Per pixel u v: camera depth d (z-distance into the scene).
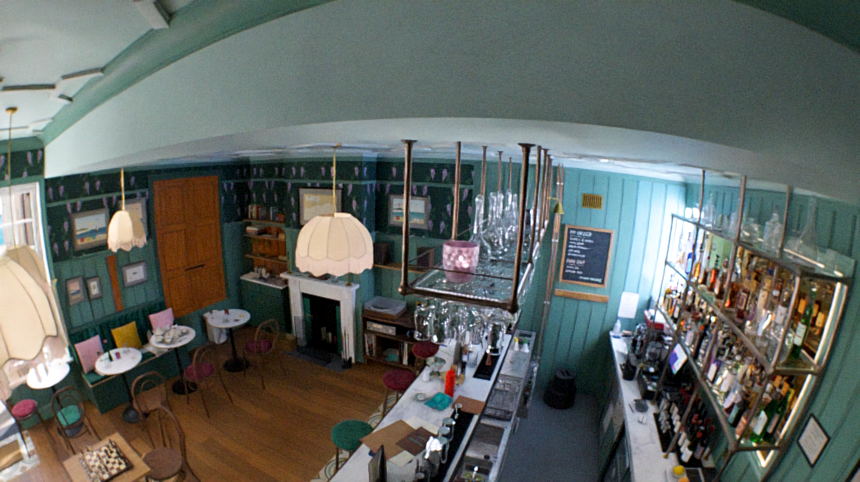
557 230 3.794
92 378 2.853
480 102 0.699
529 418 3.759
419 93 0.744
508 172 4.017
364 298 4.820
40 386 2.059
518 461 3.088
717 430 1.738
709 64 0.486
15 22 0.427
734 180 2.002
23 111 1.283
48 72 0.923
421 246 4.636
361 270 3.037
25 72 0.793
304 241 2.949
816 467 0.632
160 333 3.596
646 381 2.582
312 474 2.839
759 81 0.440
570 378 3.871
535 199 1.900
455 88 0.712
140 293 3.896
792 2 0.318
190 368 3.495
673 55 0.516
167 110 1.123
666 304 2.678
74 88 1.286
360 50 0.774
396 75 0.755
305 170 4.687
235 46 0.926
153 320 3.933
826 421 0.685
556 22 0.597
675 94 0.536
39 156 2.299
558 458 3.075
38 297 0.843
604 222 3.695
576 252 3.880
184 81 1.054
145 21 0.851
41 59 0.766
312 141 1.492
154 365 3.684
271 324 5.474
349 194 4.489
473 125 0.839
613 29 0.554
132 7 0.720
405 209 1.448
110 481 1.484
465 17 0.665
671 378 2.489
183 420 3.221
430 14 0.692
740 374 1.317
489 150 3.291
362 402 4.036
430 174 4.389
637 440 2.032
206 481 2.481
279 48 0.862
